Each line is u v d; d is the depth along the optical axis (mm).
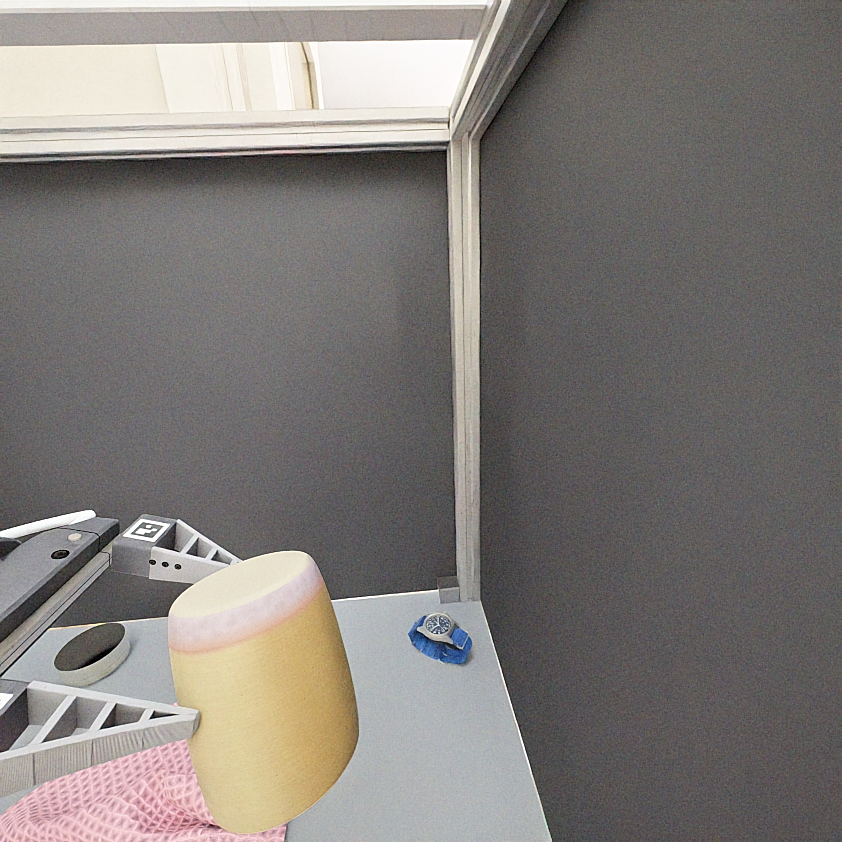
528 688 362
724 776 135
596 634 221
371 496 540
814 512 99
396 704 440
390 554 573
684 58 129
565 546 255
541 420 281
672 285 142
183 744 409
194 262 431
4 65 509
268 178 412
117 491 508
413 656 495
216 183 409
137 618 573
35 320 437
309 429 502
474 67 293
